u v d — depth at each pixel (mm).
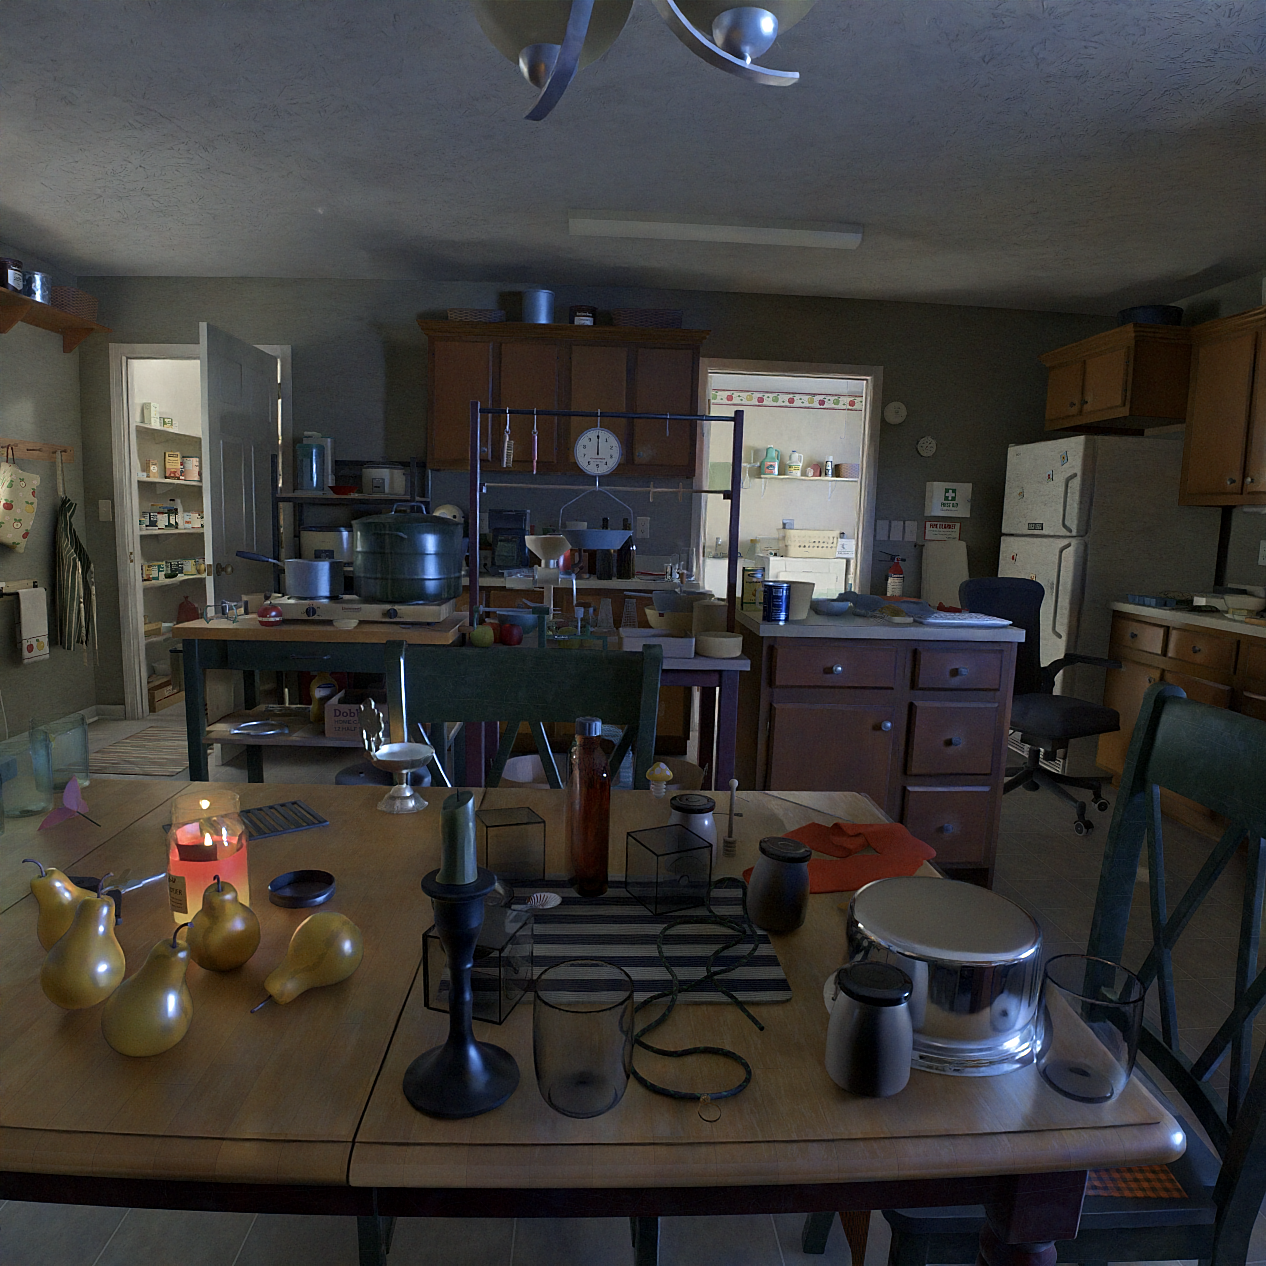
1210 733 1127
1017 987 710
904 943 725
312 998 787
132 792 1336
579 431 4329
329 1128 616
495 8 1134
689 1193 678
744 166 2914
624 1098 664
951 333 4660
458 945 645
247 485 4161
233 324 4474
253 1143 600
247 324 4477
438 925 644
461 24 2069
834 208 3280
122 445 4526
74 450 4459
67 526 4321
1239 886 2865
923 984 712
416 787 1418
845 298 4607
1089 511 3880
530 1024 761
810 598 2708
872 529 4784
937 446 4749
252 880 1036
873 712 2642
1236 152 2551
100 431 4519
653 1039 744
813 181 3021
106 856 1085
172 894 898
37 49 2137
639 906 998
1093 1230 911
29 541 4104
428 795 1380
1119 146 2585
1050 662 4080
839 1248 1379
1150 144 2552
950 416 4728
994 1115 648
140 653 4749
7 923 893
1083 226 3316
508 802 1359
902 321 4639
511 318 4541
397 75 2329
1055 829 3421
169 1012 674
